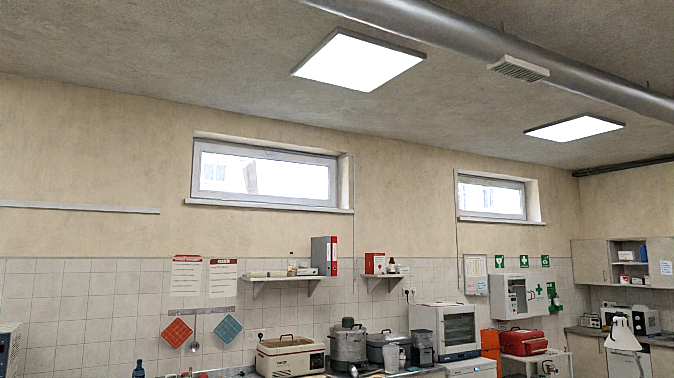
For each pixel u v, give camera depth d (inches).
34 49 94.45
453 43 73.63
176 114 125.90
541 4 77.81
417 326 149.72
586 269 206.68
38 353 101.71
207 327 121.89
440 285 168.17
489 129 153.48
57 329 104.23
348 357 125.95
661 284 178.99
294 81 111.68
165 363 115.15
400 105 129.29
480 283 178.65
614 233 209.39
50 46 93.12
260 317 130.05
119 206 114.24
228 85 114.23
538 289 188.47
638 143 172.35
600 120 139.35
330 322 141.72
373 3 63.79
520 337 168.53
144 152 119.96
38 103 108.83
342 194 156.23
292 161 150.78
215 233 126.76
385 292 154.52
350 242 150.01
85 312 107.62
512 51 79.26
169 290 118.21
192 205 124.55
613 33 87.87
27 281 102.58
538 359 164.73
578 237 219.82
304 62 97.98
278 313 133.10
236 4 77.76
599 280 200.98
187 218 123.33
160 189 120.72
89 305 108.26
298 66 100.87
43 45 92.67
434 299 165.63
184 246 121.83
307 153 154.82
